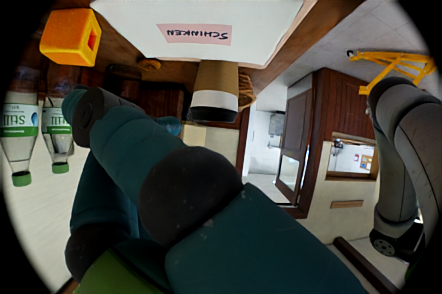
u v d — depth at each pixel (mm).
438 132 58
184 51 120
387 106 131
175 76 373
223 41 101
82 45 116
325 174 1861
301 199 1987
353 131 1789
